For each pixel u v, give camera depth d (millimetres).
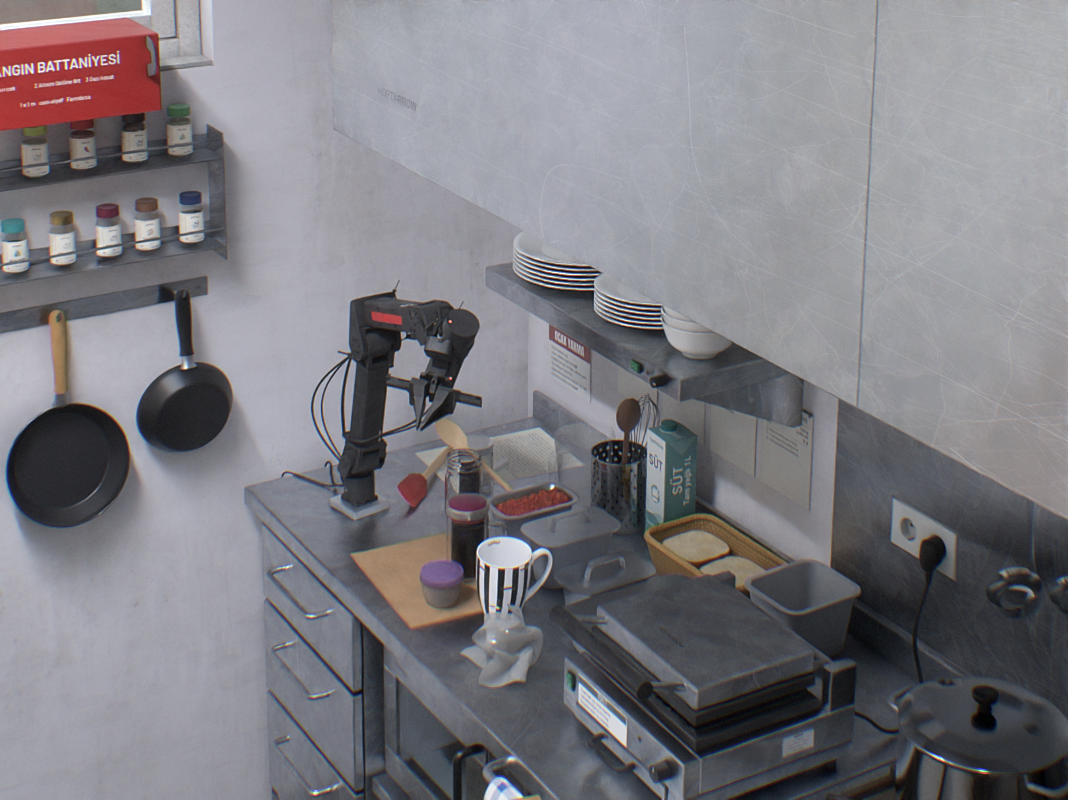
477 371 4123
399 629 3273
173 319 3711
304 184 3803
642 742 2808
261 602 3950
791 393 3312
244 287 3779
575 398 4030
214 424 3718
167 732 3894
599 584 3301
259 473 3885
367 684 3474
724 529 3502
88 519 3610
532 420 4140
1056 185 1456
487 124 2233
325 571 3489
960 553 3022
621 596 3260
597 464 3609
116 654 3795
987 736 2596
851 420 3222
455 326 3264
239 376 3814
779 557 3381
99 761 3824
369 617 3336
